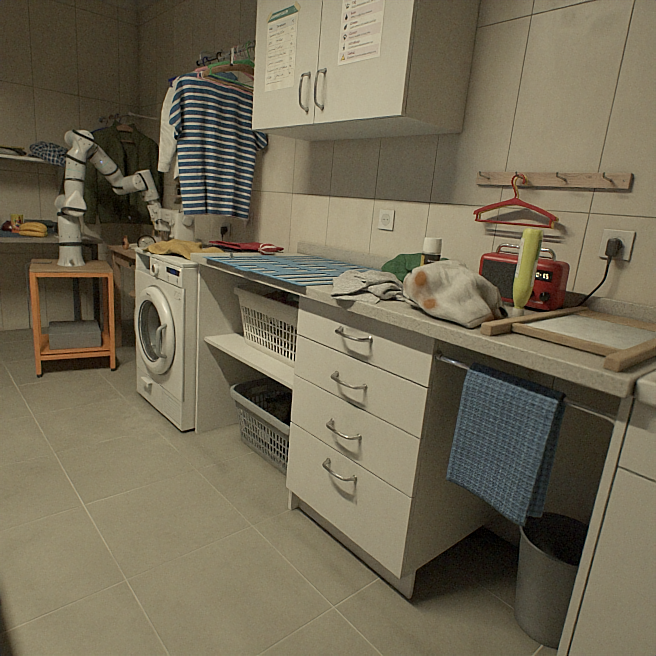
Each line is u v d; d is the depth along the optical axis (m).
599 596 0.999
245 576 1.530
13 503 1.777
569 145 1.502
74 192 2.860
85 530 1.671
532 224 1.558
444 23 1.584
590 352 1.049
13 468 1.991
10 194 3.568
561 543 1.491
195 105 2.382
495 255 1.523
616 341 1.108
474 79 1.721
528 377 1.678
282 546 1.677
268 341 2.084
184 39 3.303
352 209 2.246
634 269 1.402
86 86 3.717
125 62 3.851
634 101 1.361
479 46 1.694
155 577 1.496
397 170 2.023
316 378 1.639
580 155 1.481
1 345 3.421
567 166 1.513
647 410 0.899
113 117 3.608
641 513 0.924
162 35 3.549
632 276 1.408
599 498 0.980
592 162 1.458
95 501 1.830
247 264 1.924
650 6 1.311
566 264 1.415
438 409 1.342
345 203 2.277
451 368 1.334
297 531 1.760
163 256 2.347
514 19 1.593
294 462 1.788
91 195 3.412
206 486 1.983
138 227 4.226
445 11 1.574
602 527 0.981
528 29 1.562
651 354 1.039
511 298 1.498
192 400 2.383
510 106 1.631
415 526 1.415
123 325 4.174
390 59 1.568
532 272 1.315
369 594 1.502
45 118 3.595
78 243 2.995
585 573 1.016
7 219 3.592
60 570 1.491
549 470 1.100
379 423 1.433
